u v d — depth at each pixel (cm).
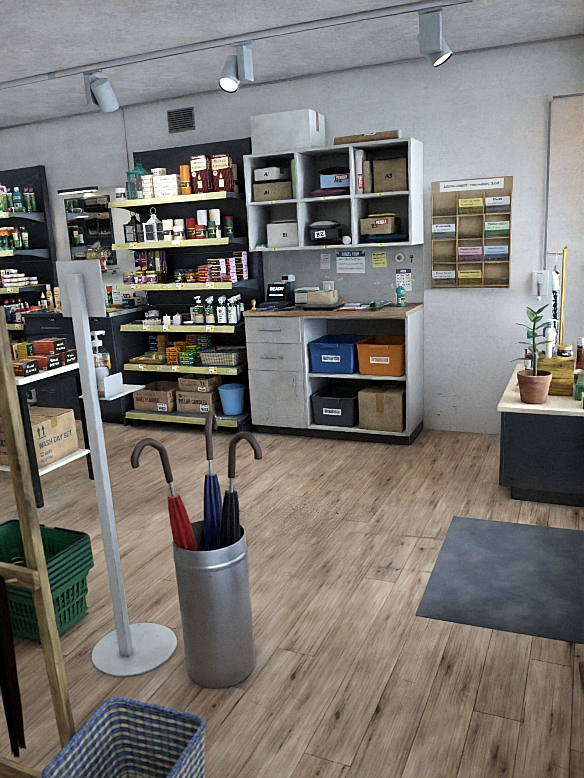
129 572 279.4
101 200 520.3
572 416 309.9
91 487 380.1
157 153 478.4
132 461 182.1
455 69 391.6
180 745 147.1
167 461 188.3
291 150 414.0
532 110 380.0
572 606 235.9
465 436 436.5
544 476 322.6
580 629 222.1
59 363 360.5
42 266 551.4
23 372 337.6
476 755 171.8
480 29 344.2
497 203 397.6
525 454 323.8
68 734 140.6
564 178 382.2
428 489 351.5
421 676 204.4
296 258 464.2
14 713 130.9
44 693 204.9
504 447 327.3
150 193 451.6
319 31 335.5
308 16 311.0
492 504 328.2
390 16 316.8
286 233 434.7
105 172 514.3
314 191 421.6
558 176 383.3
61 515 342.4
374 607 243.9
